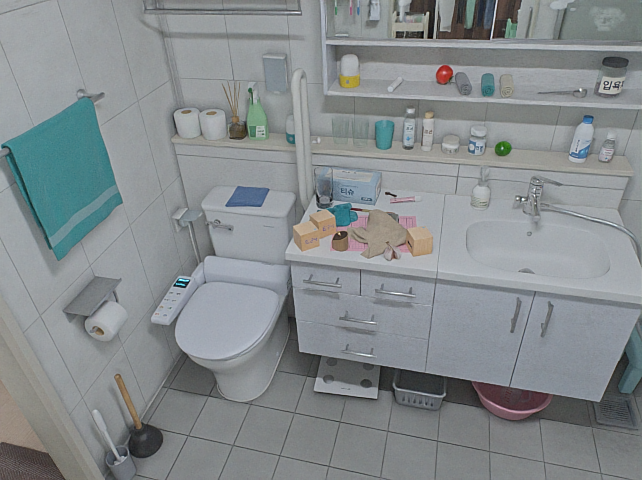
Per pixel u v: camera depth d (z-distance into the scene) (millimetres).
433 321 1732
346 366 2283
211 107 2121
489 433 2012
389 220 1732
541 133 1842
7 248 1372
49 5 1420
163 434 2066
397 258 1616
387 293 1651
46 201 1386
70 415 1697
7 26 1296
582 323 1579
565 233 1758
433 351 1816
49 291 1541
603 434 1985
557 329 1618
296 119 1773
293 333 2500
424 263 1611
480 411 2092
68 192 1464
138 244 1974
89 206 1555
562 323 1599
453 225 1780
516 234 1811
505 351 1729
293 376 2281
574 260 1774
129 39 1782
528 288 1529
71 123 1443
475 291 1611
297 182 2101
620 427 2007
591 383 1716
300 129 1798
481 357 1774
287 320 2457
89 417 1797
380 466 1913
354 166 1990
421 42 1611
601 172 1748
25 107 1379
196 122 2087
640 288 1473
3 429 2118
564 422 2038
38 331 1516
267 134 2053
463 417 2072
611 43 1483
